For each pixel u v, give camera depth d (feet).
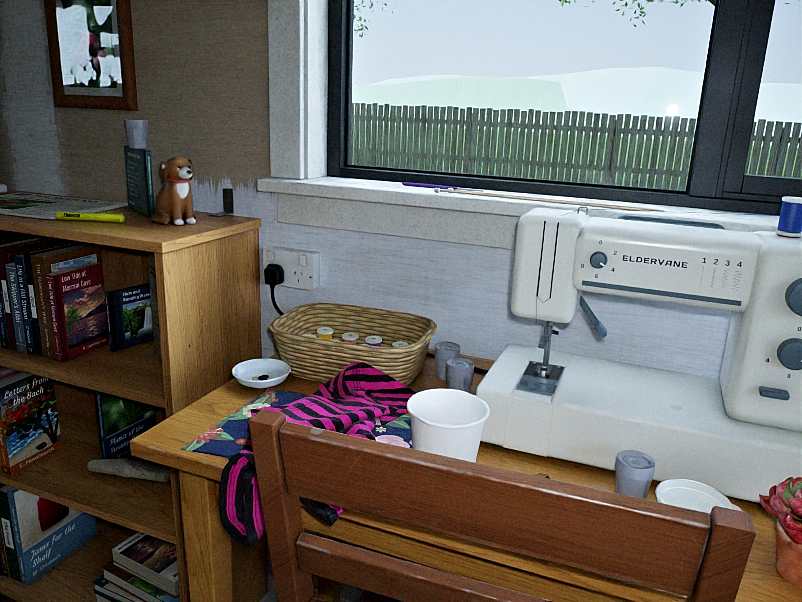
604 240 2.468
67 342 4.059
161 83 4.195
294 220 4.026
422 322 3.563
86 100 4.400
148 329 4.435
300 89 3.781
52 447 4.706
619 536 1.649
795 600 1.912
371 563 2.054
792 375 2.310
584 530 1.680
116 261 4.656
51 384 4.622
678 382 2.774
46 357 4.111
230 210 4.228
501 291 3.678
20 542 4.604
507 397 2.612
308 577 2.287
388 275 3.923
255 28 3.843
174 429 2.765
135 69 4.244
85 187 4.670
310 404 2.853
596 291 2.544
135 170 4.070
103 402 4.422
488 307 3.732
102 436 4.495
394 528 2.254
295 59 3.740
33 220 3.750
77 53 4.356
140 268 4.586
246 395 3.114
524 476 1.712
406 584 2.035
